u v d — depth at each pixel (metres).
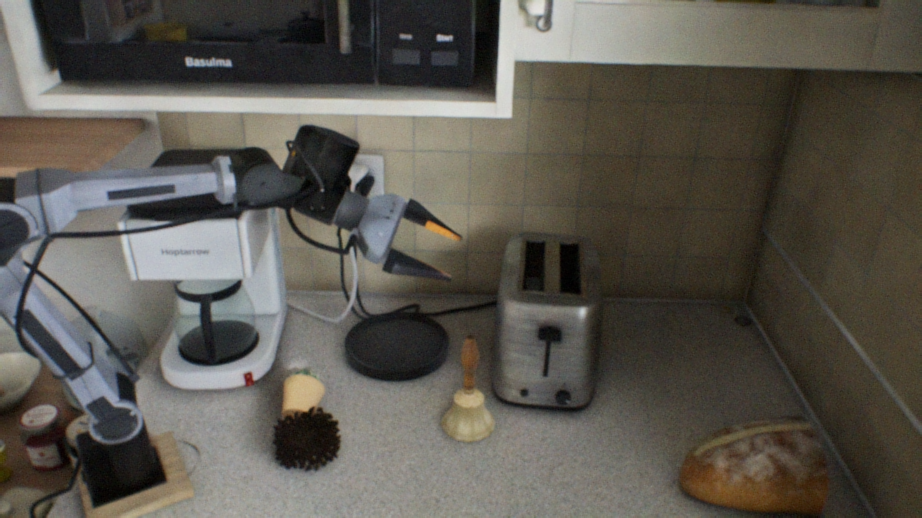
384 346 1.266
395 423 1.119
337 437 1.057
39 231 0.761
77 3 0.812
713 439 0.999
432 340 1.285
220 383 1.162
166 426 1.101
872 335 0.989
